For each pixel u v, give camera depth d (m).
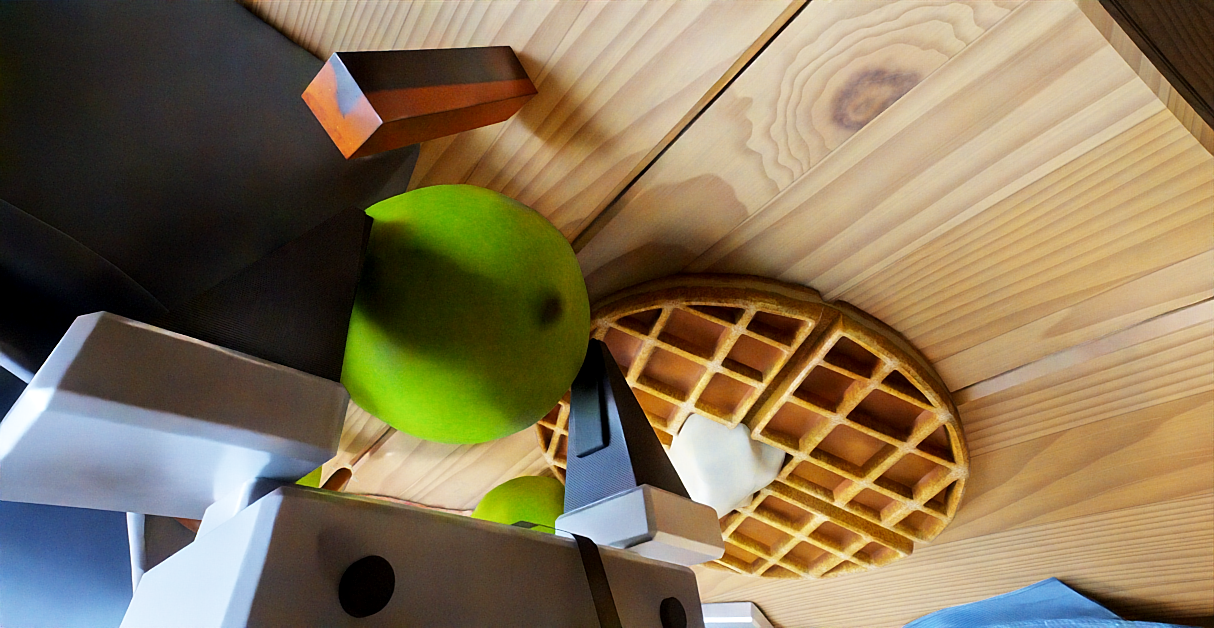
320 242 0.097
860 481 0.220
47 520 0.221
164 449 0.066
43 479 0.069
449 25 0.176
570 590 0.087
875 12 0.144
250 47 0.176
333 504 0.066
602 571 0.091
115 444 0.064
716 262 0.199
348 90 0.120
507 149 0.196
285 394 0.072
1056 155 0.152
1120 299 0.169
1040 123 0.149
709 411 0.222
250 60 0.172
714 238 0.193
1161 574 0.226
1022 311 0.179
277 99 0.166
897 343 0.186
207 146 0.139
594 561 0.091
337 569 0.063
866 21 0.145
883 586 0.282
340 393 0.078
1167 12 0.693
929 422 0.194
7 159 0.110
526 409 0.126
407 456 0.343
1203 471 0.196
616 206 0.199
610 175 0.190
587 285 0.222
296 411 0.072
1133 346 0.177
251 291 0.081
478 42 0.176
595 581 0.088
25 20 0.136
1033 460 0.211
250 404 0.068
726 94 0.166
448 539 0.075
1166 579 0.227
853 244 0.181
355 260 0.101
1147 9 0.695
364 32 0.186
